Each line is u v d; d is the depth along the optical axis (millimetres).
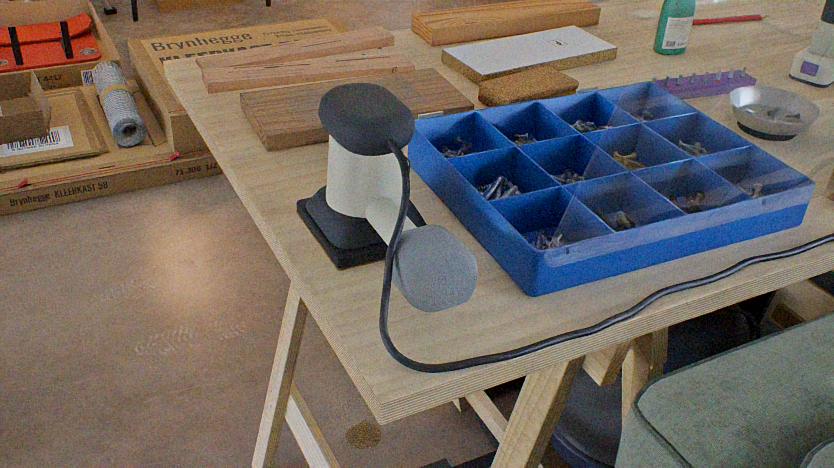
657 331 776
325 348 1843
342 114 712
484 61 1130
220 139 945
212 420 1651
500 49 1170
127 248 2119
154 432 1618
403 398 624
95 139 2439
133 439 1601
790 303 1799
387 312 659
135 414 1654
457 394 652
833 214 874
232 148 929
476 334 685
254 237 2188
